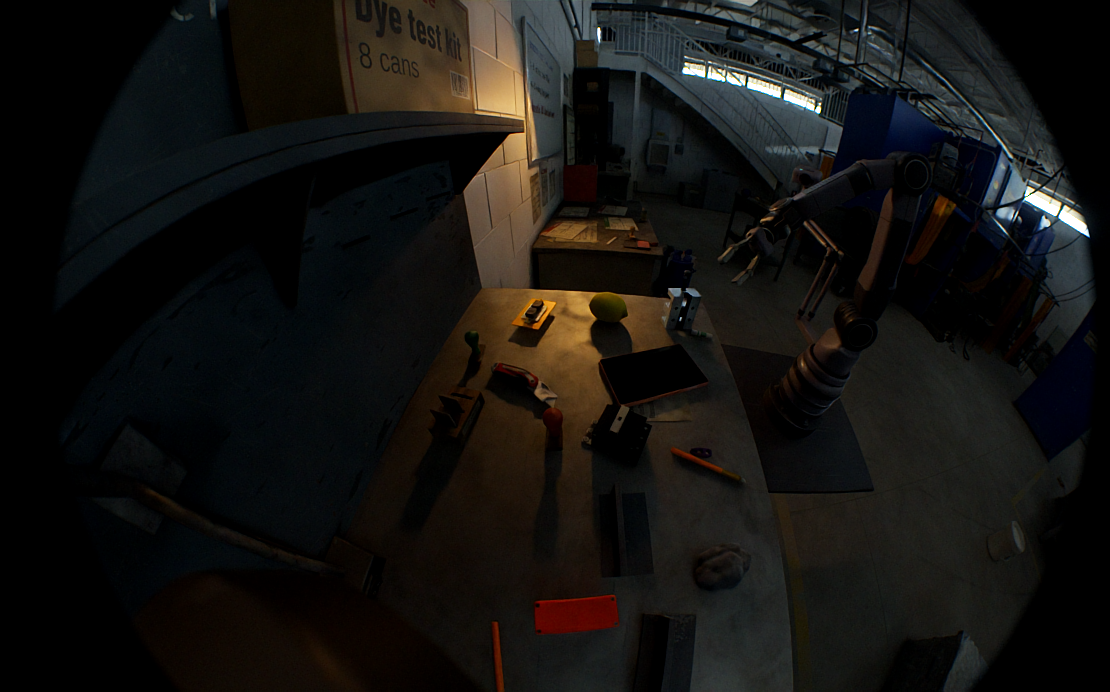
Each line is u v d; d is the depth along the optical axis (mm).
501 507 356
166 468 63
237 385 158
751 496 350
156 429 65
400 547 294
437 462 403
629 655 207
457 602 250
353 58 101
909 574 540
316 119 94
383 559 269
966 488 682
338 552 243
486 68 575
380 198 344
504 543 317
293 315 230
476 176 702
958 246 1475
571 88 2072
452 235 594
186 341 101
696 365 547
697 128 4847
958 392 1346
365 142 142
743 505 341
